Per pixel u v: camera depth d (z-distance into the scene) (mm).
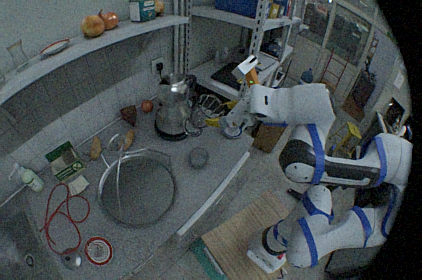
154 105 979
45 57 392
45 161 656
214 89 1019
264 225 619
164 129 764
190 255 1138
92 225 522
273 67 1238
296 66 2886
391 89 826
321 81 2347
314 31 2268
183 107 714
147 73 889
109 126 868
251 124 390
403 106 690
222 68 1114
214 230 628
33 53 417
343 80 2162
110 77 731
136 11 518
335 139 1913
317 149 248
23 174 505
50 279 427
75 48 402
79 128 739
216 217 1362
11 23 291
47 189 603
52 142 650
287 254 283
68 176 638
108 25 486
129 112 837
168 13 758
